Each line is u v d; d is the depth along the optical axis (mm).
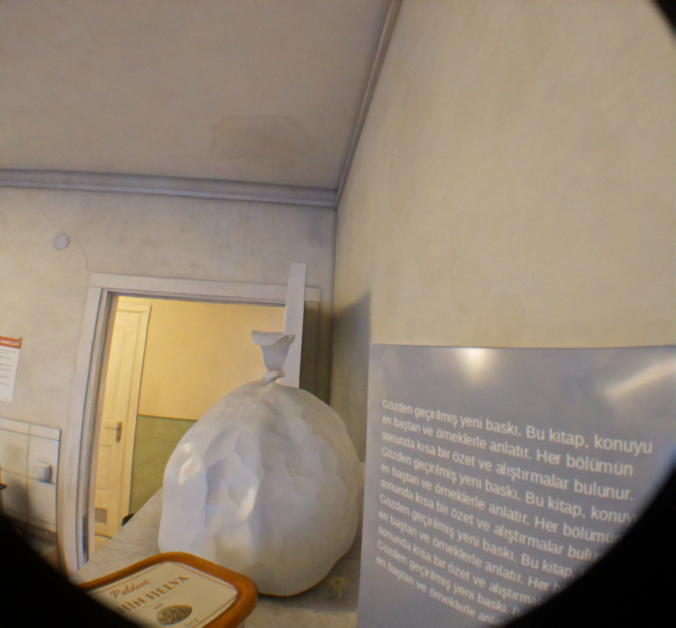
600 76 191
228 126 1359
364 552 161
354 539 360
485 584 110
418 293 505
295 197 1843
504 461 118
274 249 1767
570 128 219
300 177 1753
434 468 141
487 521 117
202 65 1045
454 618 115
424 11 546
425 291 477
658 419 84
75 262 1679
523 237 269
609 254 184
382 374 176
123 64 1037
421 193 521
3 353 1541
